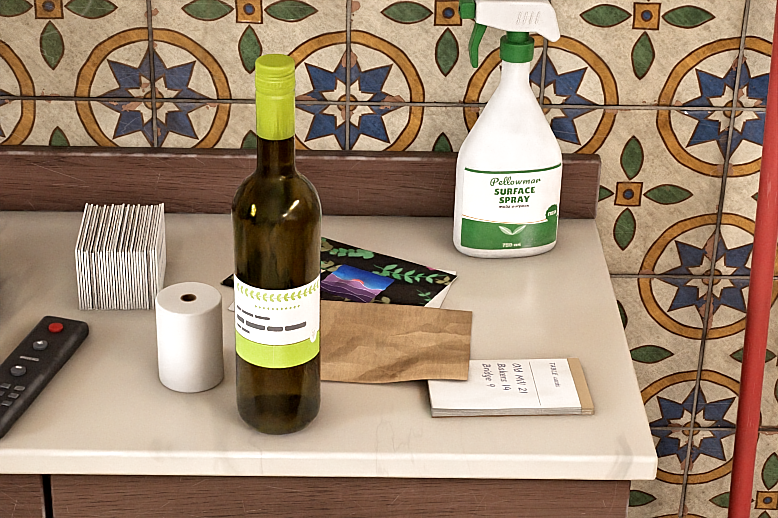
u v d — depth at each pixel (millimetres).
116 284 1591
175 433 1427
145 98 1741
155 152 1748
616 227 1820
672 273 1848
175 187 1763
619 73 1734
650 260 1840
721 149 1777
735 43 1720
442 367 1508
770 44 1721
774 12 1705
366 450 1411
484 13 1594
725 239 1828
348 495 1443
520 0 1599
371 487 1440
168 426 1435
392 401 1477
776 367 1908
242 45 1714
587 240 1748
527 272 1686
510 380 1496
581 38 1715
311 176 1759
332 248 1716
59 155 1744
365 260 1695
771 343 1893
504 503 1449
